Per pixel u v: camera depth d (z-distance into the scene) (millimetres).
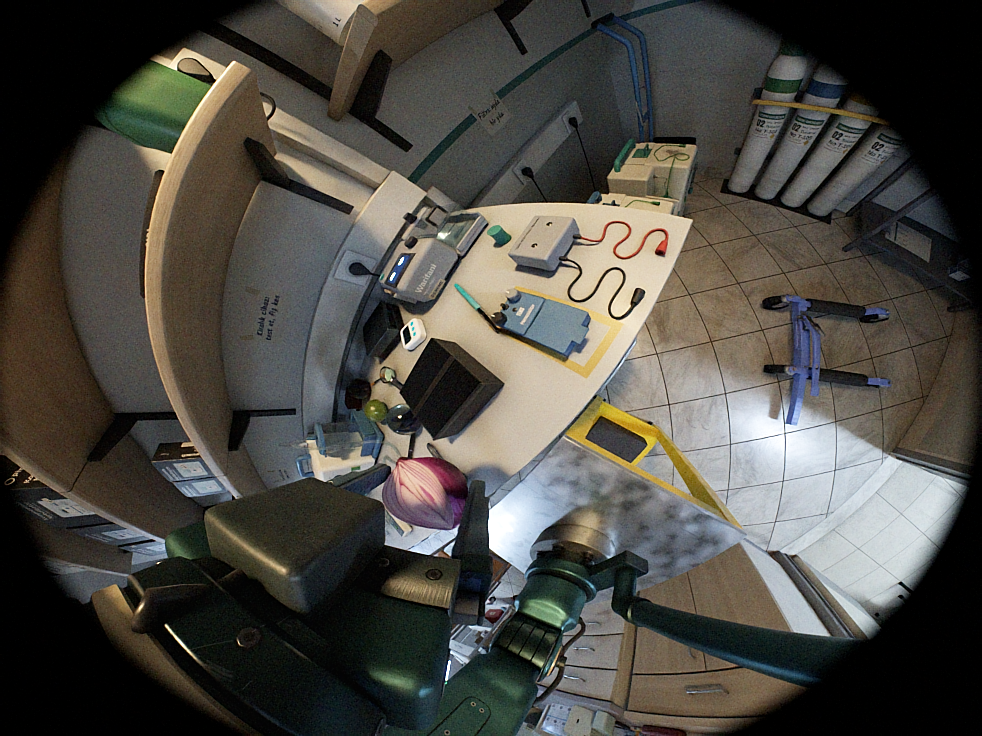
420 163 282
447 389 265
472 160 337
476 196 450
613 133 413
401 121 164
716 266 550
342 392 605
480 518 77
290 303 340
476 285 322
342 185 231
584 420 393
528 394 259
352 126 130
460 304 341
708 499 172
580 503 238
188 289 95
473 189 424
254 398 370
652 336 805
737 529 90
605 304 203
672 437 706
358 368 603
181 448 149
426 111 162
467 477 311
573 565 152
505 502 316
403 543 482
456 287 338
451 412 266
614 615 332
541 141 328
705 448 589
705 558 98
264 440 441
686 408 681
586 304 217
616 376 916
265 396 397
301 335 409
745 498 383
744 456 450
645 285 173
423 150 254
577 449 257
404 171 281
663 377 768
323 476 379
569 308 206
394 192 282
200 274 109
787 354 356
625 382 886
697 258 607
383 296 512
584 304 219
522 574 1033
